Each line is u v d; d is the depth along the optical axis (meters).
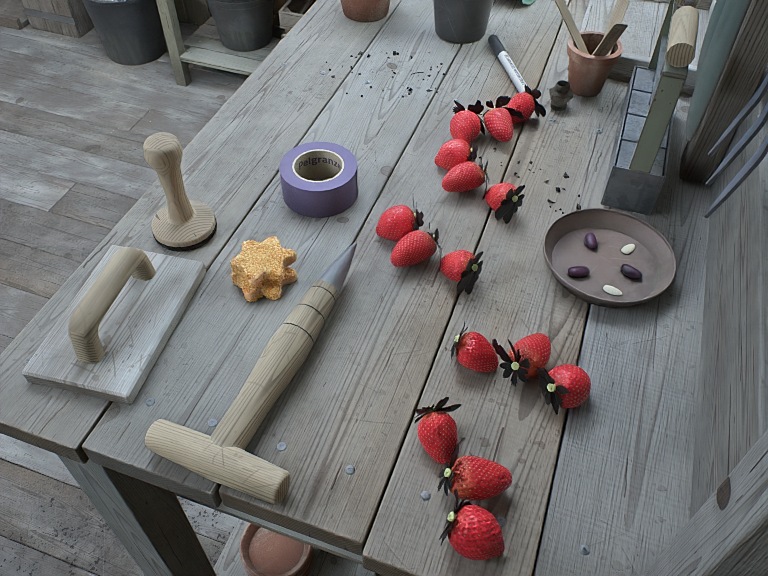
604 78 0.882
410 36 0.998
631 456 0.562
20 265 1.879
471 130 0.809
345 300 0.667
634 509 0.532
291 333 0.596
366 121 0.860
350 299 0.668
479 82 0.921
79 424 0.574
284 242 0.718
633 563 0.505
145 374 0.600
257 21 2.314
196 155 0.811
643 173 0.717
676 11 0.669
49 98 2.401
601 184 0.786
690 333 0.646
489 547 0.485
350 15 1.020
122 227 0.729
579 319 0.655
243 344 0.631
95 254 0.703
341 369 0.614
